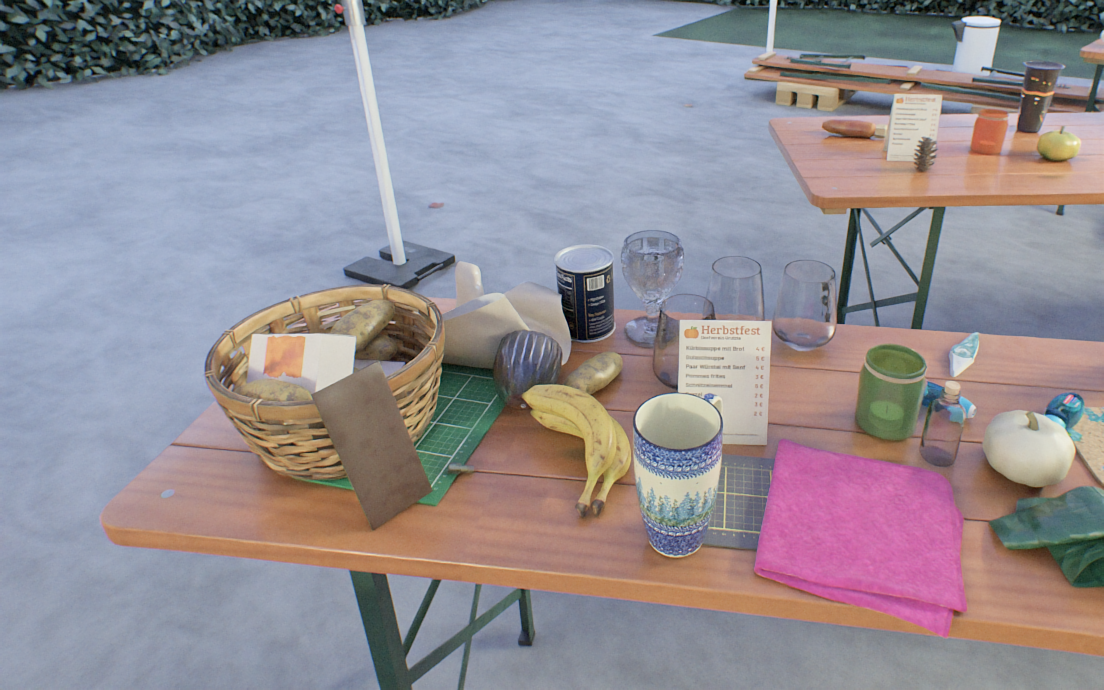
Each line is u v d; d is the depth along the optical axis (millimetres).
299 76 5862
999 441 815
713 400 740
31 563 1706
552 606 1581
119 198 3629
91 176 3896
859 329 1107
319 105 5114
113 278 2890
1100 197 1591
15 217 3423
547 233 3251
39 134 4520
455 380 992
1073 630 667
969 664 1465
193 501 807
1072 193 1586
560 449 874
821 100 4952
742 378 860
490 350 973
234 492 819
